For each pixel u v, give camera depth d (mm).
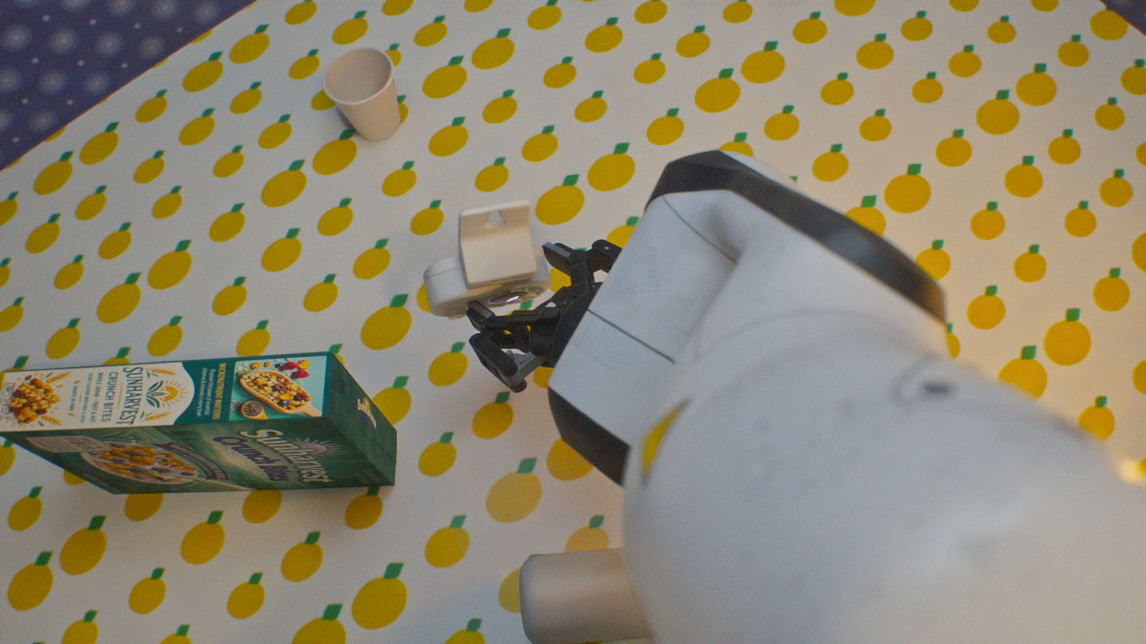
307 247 994
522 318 682
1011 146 970
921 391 178
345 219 1005
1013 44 1029
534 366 666
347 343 940
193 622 830
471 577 828
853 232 290
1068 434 158
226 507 876
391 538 850
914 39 1043
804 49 1049
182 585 846
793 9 1076
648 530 222
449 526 850
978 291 901
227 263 995
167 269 1000
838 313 256
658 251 456
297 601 832
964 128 985
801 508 165
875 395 182
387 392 913
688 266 446
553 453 872
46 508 891
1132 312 875
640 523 231
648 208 481
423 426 895
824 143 991
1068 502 138
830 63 1037
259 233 1008
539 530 841
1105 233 915
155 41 1108
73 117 1107
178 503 882
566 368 472
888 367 196
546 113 1041
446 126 1046
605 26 1088
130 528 875
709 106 1025
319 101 1080
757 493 179
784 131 1002
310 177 1033
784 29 1064
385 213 1003
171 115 1095
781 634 153
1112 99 985
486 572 829
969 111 994
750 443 194
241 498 879
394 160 1032
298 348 943
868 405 179
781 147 994
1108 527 135
